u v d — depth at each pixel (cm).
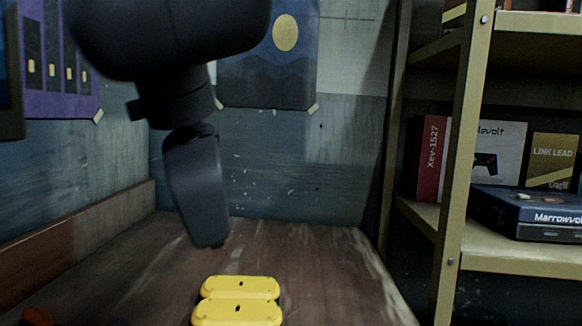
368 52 86.4
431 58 69.5
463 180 49.2
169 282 57.8
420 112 87.9
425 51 70.7
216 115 91.1
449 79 86.3
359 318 51.5
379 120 88.8
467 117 47.8
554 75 80.0
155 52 19.9
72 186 62.4
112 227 73.1
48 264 54.4
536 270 50.6
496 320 95.5
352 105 88.6
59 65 56.8
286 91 88.7
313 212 93.7
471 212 70.6
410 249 93.8
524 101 86.1
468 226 63.9
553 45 51.3
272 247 75.4
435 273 53.2
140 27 18.6
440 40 63.2
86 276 57.7
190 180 27.1
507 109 86.6
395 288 61.2
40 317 42.7
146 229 80.5
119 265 62.4
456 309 95.7
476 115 47.7
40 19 52.1
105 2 17.6
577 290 92.9
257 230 85.2
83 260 63.2
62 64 57.5
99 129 69.8
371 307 54.7
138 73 20.7
